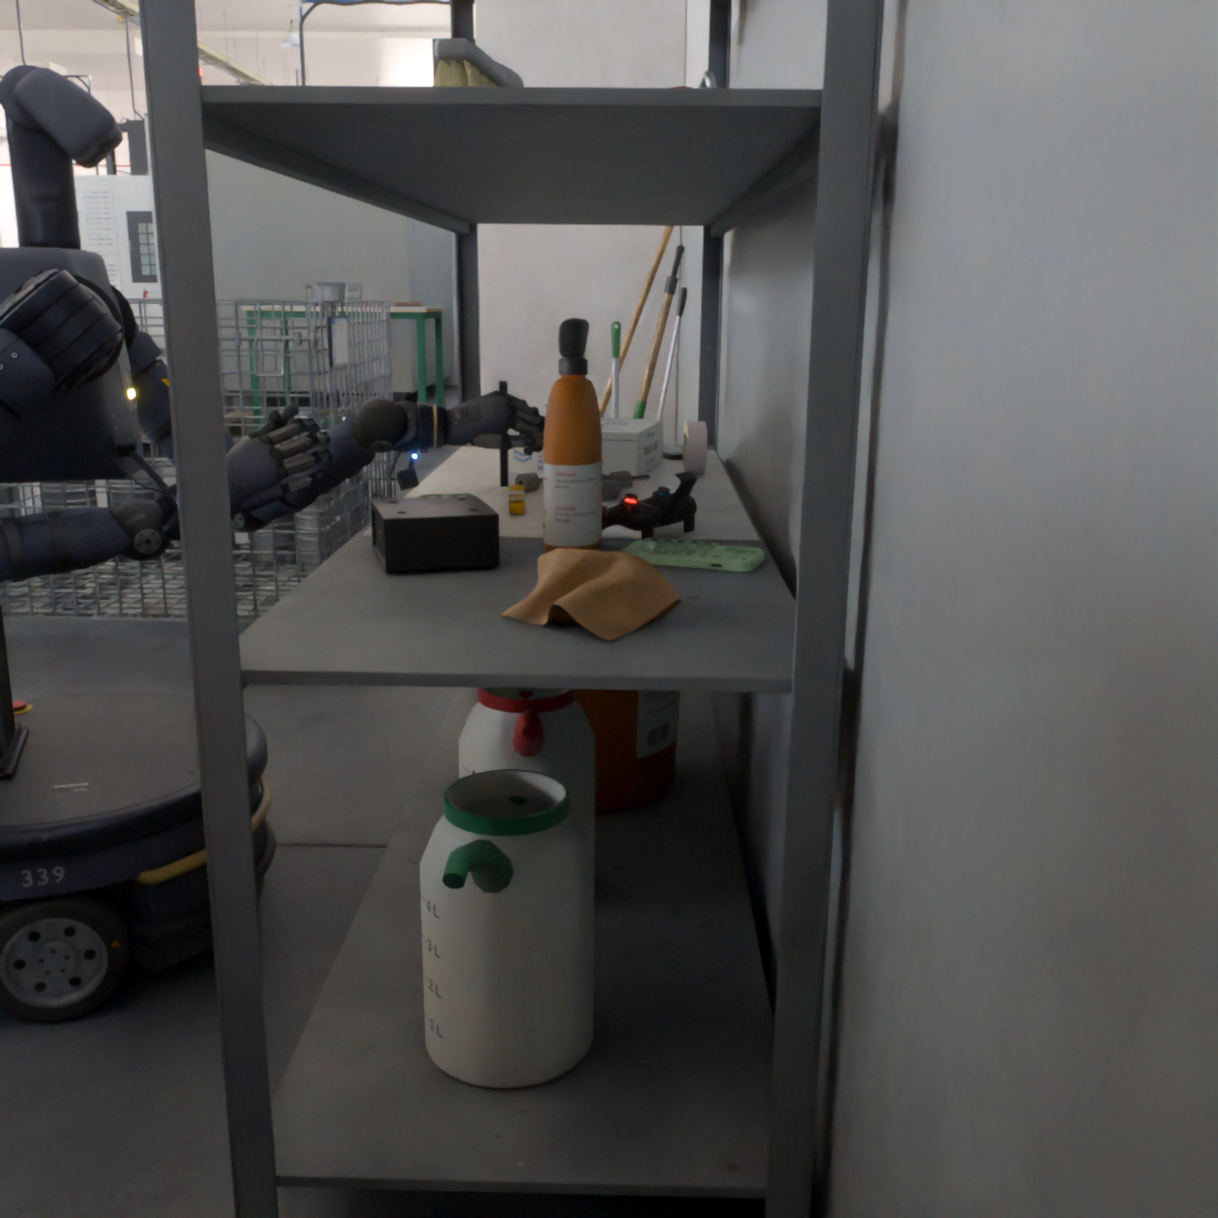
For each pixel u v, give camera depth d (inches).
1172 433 15.71
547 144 41.27
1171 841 15.56
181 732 67.05
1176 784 15.45
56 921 56.95
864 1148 35.01
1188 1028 15.01
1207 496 14.73
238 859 38.33
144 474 128.51
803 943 38.61
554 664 37.73
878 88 32.23
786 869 37.98
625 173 50.93
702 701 90.28
